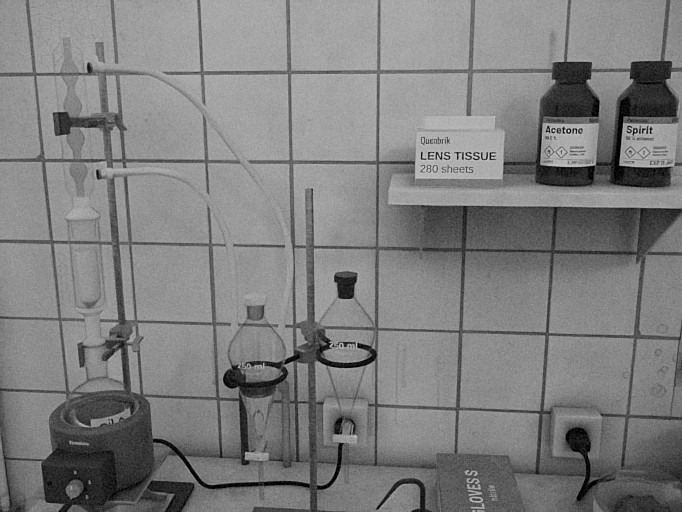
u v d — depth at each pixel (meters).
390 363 1.293
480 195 0.985
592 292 1.222
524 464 1.311
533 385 1.273
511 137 1.176
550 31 1.130
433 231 1.227
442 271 1.241
